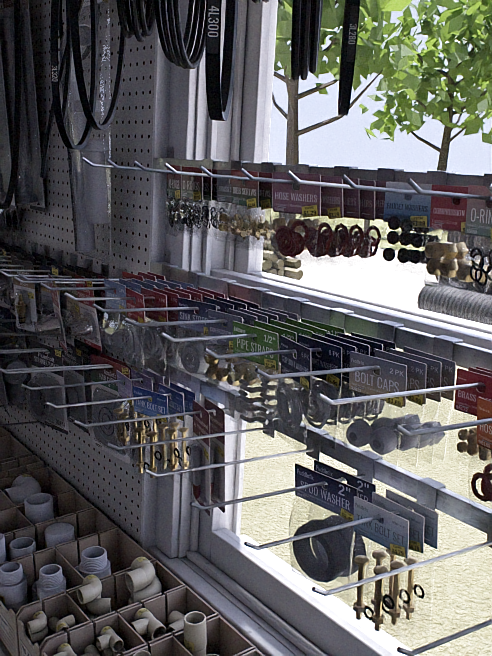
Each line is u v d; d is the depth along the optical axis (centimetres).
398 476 96.9
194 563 151.4
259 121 137.5
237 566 143.1
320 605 126.3
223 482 123.4
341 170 100.5
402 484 96.5
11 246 193.7
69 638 128.6
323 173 103.8
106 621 131.2
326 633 124.0
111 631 129.4
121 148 150.4
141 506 154.6
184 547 153.2
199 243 141.5
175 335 119.6
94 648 128.4
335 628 122.2
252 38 136.1
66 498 176.2
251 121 138.1
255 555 141.0
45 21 174.5
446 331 100.1
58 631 130.2
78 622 135.2
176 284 126.8
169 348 118.9
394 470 97.4
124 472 159.8
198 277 130.5
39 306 174.2
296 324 102.3
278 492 92.9
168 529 152.2
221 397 127.6
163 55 137.6
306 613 127.7
